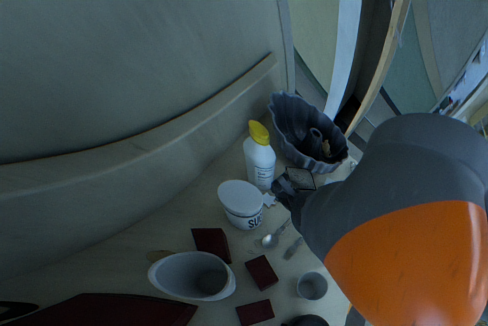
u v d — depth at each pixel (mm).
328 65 1372
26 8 183
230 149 338
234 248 329
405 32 2059
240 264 336
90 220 213
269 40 379
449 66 2198
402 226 67
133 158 220
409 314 77
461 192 67
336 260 98
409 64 2233
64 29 193
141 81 226
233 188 268
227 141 325
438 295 70
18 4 182
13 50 181
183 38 252
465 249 67
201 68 271
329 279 496
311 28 1262
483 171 78
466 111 1812
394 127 71
